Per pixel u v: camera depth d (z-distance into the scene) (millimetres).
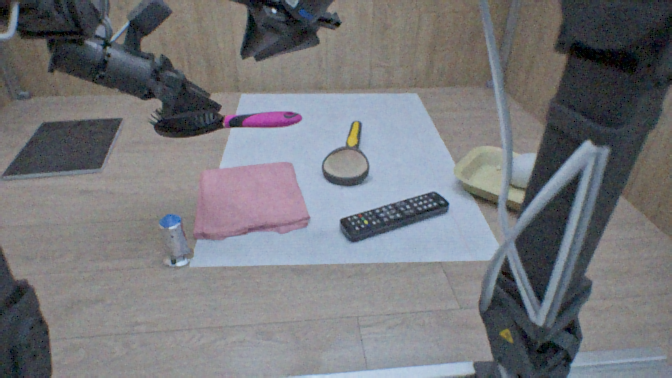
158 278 628
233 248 682
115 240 693
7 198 780
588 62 270
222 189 798
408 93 1210
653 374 471
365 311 585
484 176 864
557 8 983
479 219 752
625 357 487
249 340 545
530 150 955
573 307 361
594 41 248
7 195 787
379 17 1127
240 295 604
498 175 868
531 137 1006
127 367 512
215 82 1176
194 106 606
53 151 897
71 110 1083
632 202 794
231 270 643
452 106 1142
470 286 625
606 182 294
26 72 1112
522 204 343
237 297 601
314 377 461
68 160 870
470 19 1154
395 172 872
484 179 855
